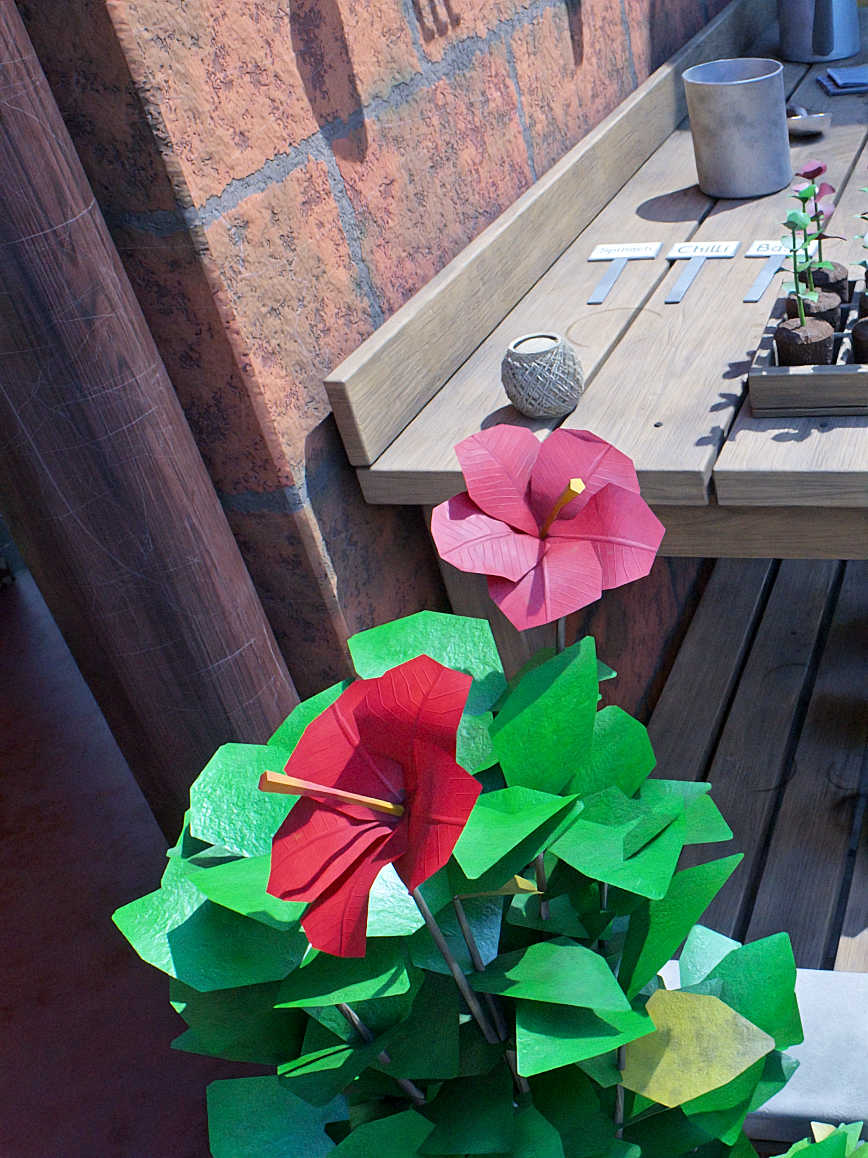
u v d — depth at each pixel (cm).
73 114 78.0
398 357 99.3
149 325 85.7
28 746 202.4
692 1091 49.1
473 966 47.2
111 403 78.0
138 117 77.6
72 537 80.1
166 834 96.0
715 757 154.9
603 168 141.2
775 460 92.7
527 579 47.5
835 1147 60.6
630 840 48.5
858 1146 79.3
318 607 97.6
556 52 136.2
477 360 110.9
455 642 52.5
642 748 50.6
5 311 72.6
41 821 187.9
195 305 84.3
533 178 131.1
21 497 78.6
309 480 93.8
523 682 48.1
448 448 97.8
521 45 127.6
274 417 89.5
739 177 139.8
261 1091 52.9
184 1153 142.0
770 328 102.9
